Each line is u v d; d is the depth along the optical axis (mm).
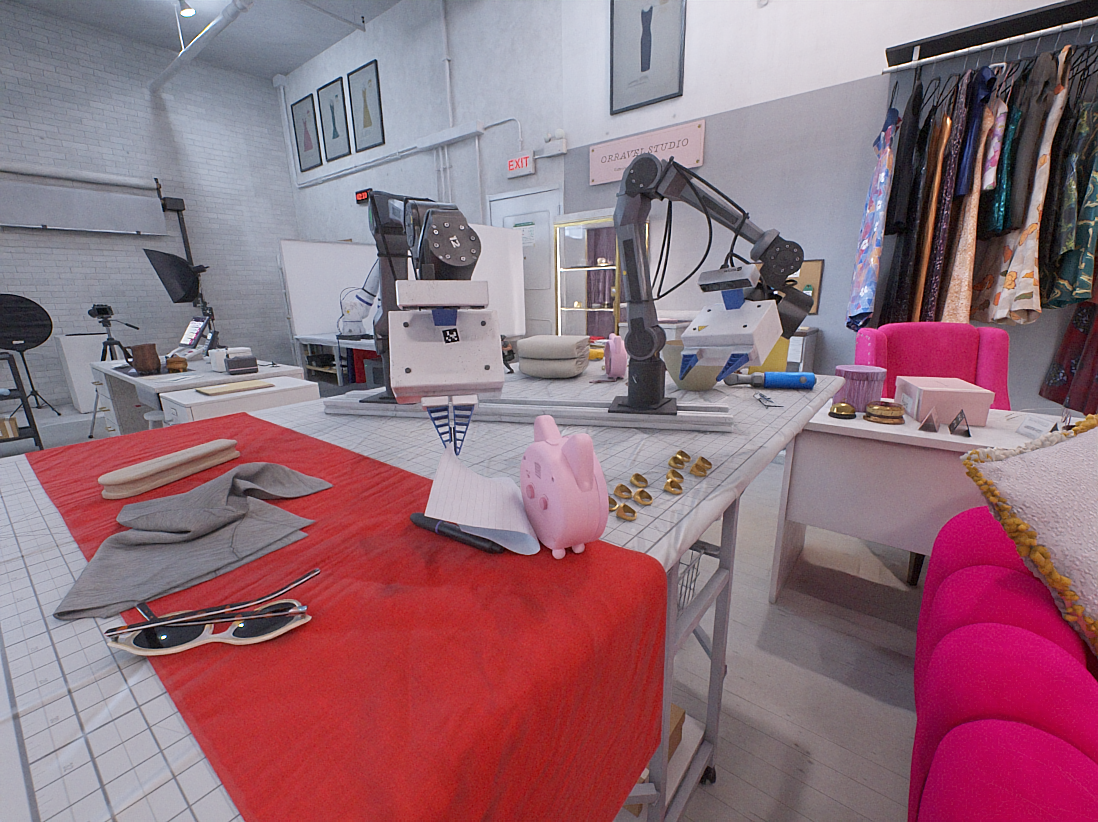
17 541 516
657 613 445
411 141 5341
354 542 499
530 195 4499
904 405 1699
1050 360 2607
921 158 2464
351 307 3994
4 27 4849
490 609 390
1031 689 648
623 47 3648
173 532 509
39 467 740
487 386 530
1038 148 2186
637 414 886
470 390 533
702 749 1105
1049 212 2166
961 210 2425
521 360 1406
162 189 6000
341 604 400
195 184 6253
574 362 1355
